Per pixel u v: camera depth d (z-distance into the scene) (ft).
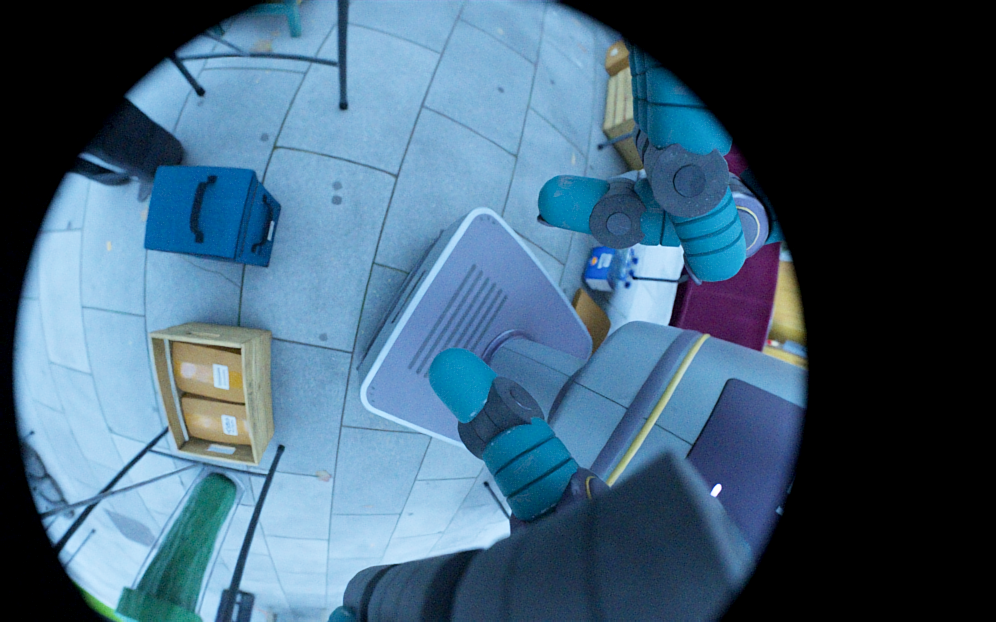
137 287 1.317
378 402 1.530
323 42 0.840
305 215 1.648
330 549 3.579
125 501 2.008
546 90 1.432
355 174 1.604
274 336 1.990
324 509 3.065
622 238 0.239
